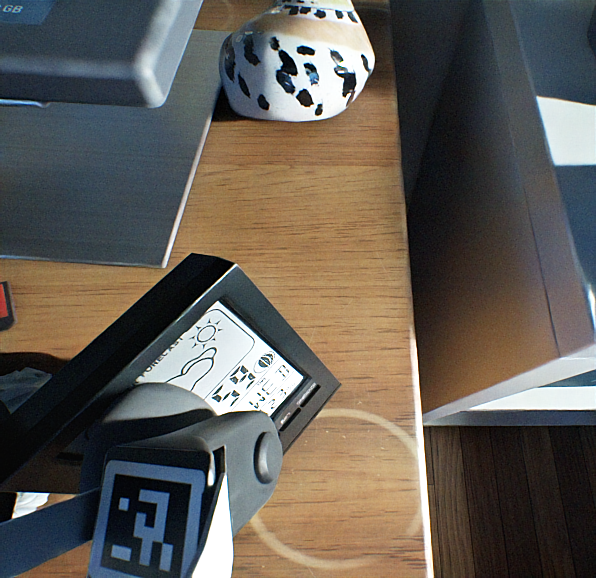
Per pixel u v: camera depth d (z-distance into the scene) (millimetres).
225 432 77
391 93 296
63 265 238
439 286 510
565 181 238
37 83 115
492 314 335
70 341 221
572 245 222
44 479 89
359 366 219
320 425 207
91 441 79
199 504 56
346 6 245
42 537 59
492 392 373
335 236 249
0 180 253
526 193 275
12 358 217
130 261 233
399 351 222
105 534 62
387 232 251
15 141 265
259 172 267
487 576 815
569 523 854
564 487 880
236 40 245
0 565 54
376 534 189
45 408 89
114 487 64
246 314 115
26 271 236
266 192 261
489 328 342
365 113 288
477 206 371
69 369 94
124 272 237
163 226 243
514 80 293
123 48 112
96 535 63
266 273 239
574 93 266
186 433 72
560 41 285
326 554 185
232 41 247
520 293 284
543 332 252
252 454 87
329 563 184
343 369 218
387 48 315
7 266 237
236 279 104
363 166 270
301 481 197
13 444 86
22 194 249
